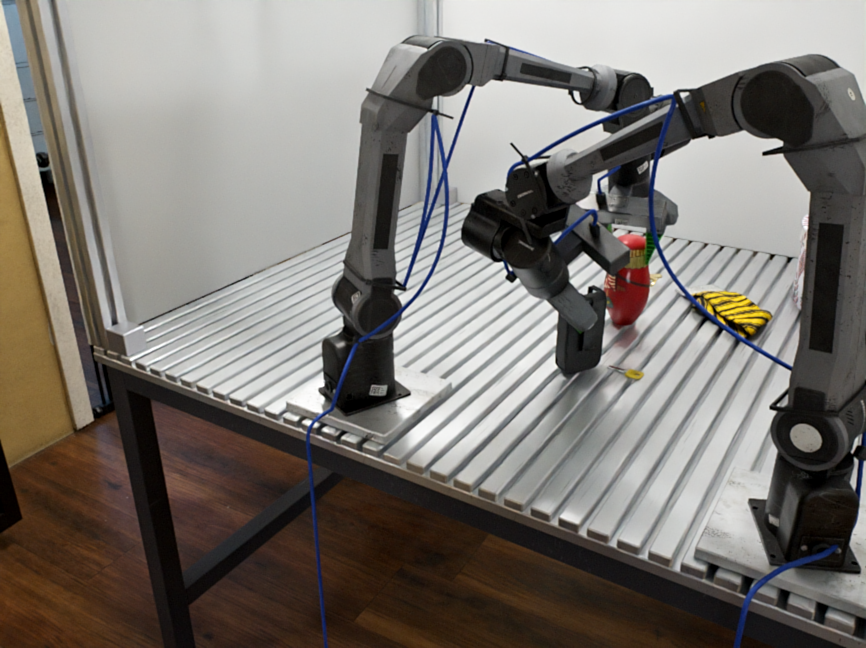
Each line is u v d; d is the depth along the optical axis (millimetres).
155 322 1234
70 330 2161
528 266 860
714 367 1081
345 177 1586
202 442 2202
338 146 1545
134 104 1135
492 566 1740
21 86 4238
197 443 2198
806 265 650
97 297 1108
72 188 1044
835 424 654
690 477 852
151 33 1133
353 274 928
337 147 1543
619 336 1195
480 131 1734
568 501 836
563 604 1636
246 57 1294
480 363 1098
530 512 813
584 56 1549
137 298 1215
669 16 1438
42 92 1004
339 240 1589
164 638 1410
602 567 799
